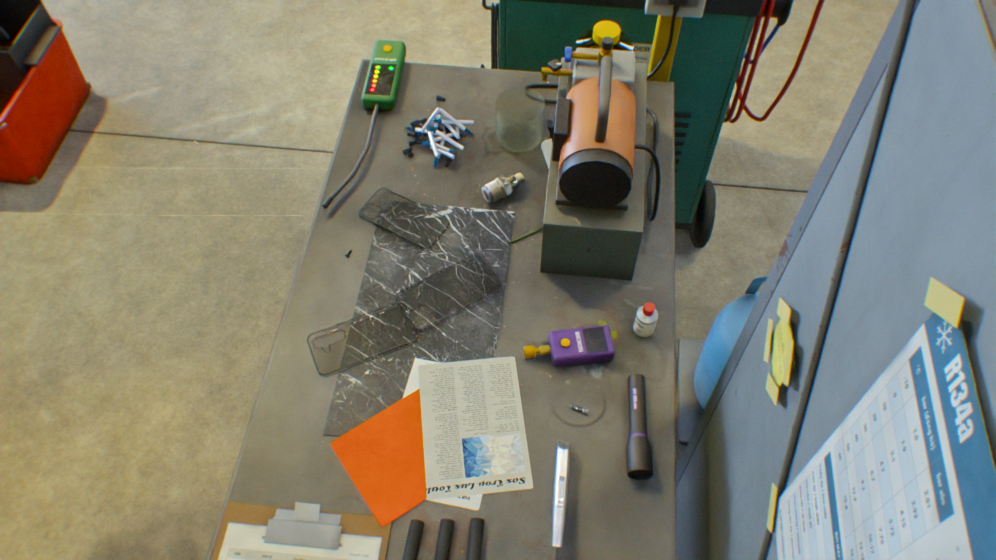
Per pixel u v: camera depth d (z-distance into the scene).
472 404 1.192
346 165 1.460
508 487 1.124
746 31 1.722
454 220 1.386
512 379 1.217
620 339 1.256
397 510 1.106
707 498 1.251
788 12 1.774
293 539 1.081
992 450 0.475
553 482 1.129
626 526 1.094
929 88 0.605
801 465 0.817
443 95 1.559
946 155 0.567
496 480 1.130
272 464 1.146
